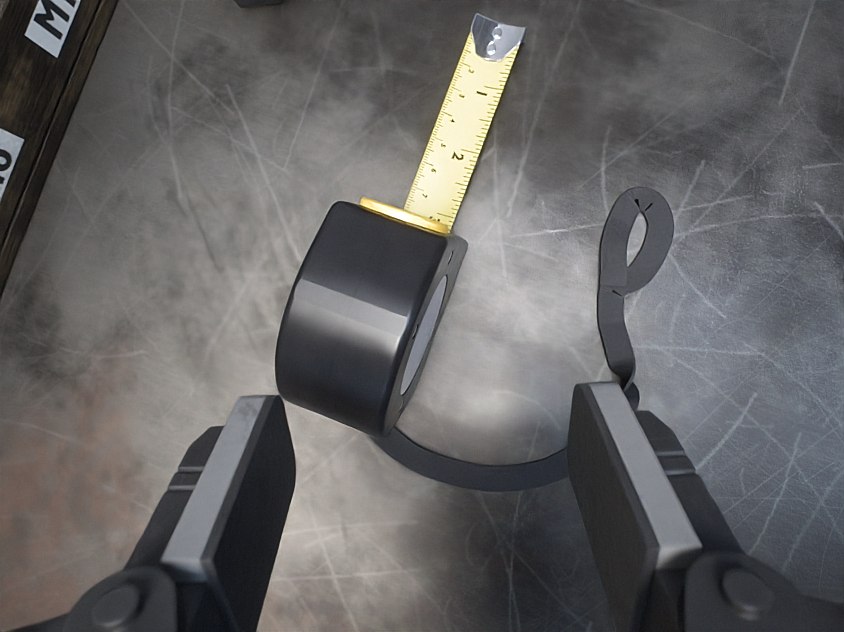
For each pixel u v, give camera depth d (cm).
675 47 20.6
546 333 20.5
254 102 22.3
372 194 21.6
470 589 20.3
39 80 21.1
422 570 20.5
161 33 23.0
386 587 20.6
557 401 20.4
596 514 8.8
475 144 20.3
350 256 14.5
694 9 20.6
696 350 19.9
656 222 20.1
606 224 20.2
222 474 8.1
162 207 22.5
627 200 20.3
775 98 20.1
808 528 19.2
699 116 20.4
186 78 22.7
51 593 22.1
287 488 10.3
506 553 20.2
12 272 23.1
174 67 22.8
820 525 19.1
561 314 20.5
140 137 22.8
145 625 6.0
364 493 20.9
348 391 14.7
